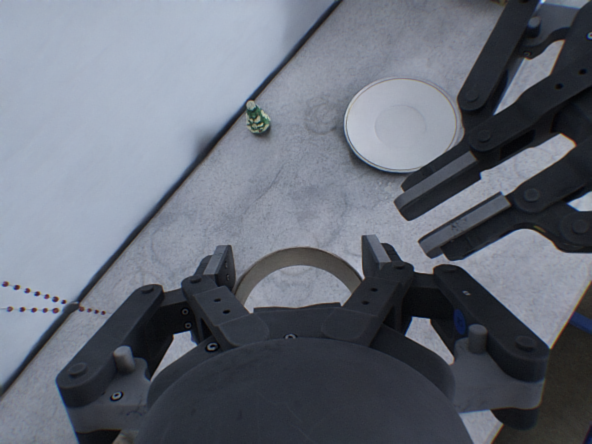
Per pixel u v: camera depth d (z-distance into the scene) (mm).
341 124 573
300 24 627
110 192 508
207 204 570
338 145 562
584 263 452
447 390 93
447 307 146
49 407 513
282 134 586
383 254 168
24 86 348
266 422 54
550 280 453
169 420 63
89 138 436
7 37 315
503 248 475
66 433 497
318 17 656
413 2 624
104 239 549
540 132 154
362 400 58
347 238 515
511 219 146
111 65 406
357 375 64
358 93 565
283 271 516
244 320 112
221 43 514
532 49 159
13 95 345
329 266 201
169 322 152
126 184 523
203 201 573
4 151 367
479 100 156
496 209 146
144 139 503
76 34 359
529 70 547
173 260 550
